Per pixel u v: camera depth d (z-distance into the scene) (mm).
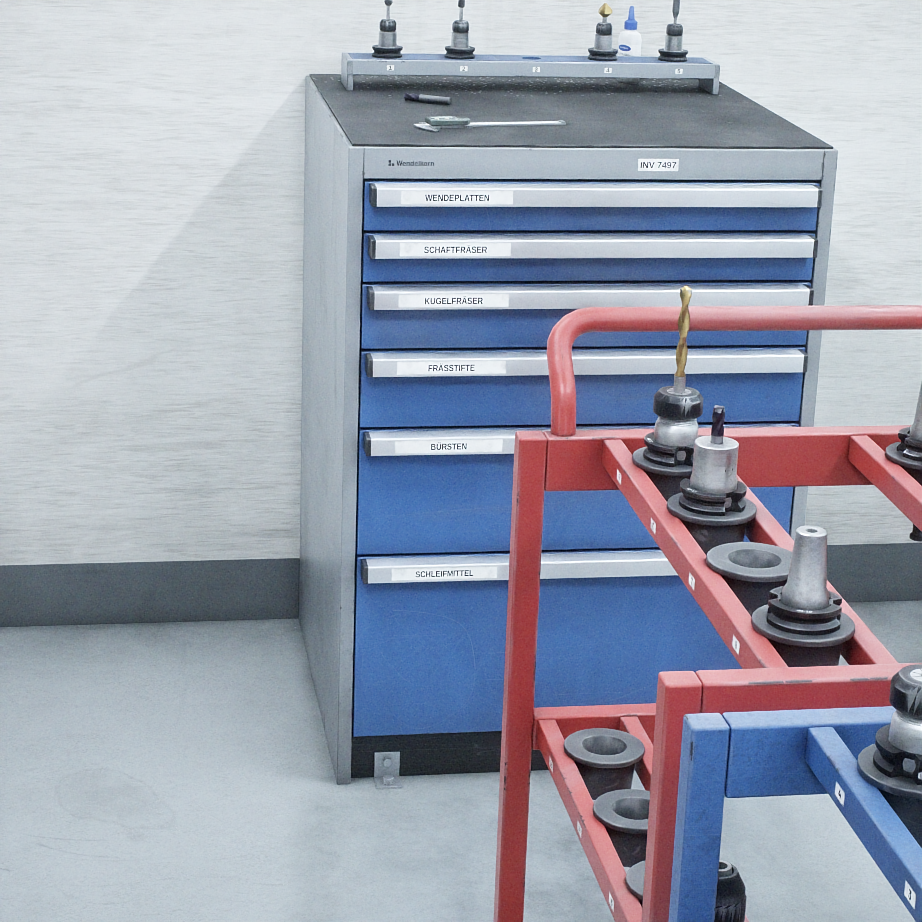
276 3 3661
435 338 3189
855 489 4117
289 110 3721
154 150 3706
